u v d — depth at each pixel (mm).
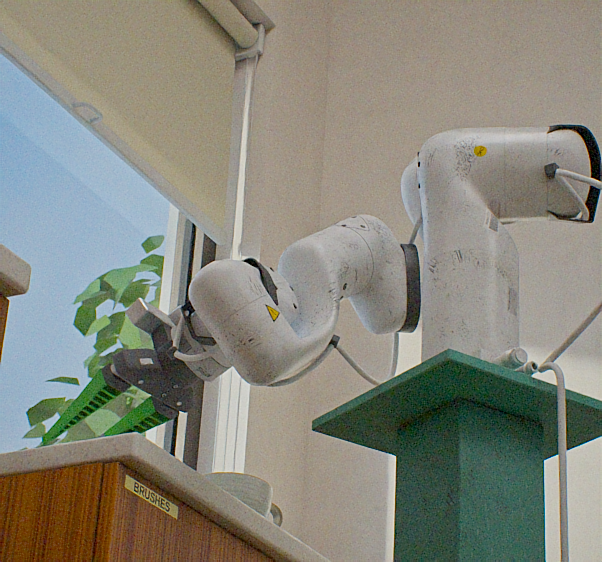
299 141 3255
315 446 3057
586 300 2926
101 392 1942
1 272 1496
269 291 1867
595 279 2935
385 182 3239
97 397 1948
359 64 3397
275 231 3101
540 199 1733
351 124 3340
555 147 1728
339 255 1949
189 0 3108
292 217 3173
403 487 1627
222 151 3107
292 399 3048
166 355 1933
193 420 2909
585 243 2975
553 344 2919
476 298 1663
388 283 2014
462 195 1716
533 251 3018
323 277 1924
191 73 3059
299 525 2990
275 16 3255
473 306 1659
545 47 3199
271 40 3243
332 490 3001
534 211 1746
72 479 1807
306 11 3384
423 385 1573
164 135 2931
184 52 3053
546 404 1595
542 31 3218
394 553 1608
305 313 1929
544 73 3174
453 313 1660
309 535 2983
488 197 1736
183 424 2890
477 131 1758
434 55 3316
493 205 1742
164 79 2967
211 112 3098
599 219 2983
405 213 3185
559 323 2931
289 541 2049
